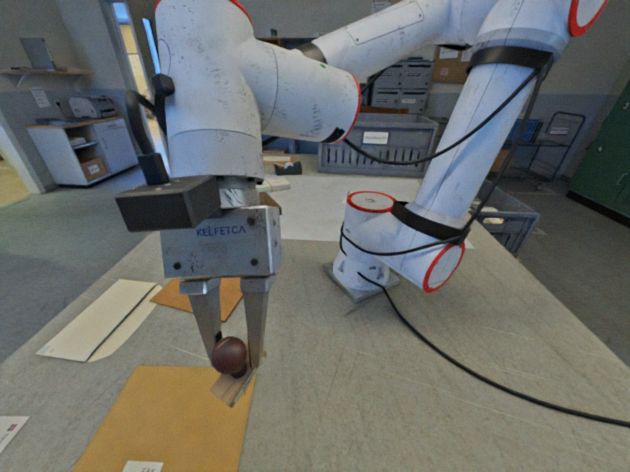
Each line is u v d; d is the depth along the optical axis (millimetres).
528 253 2138
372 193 618
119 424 398
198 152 190
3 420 402
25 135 2940
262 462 361
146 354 501
